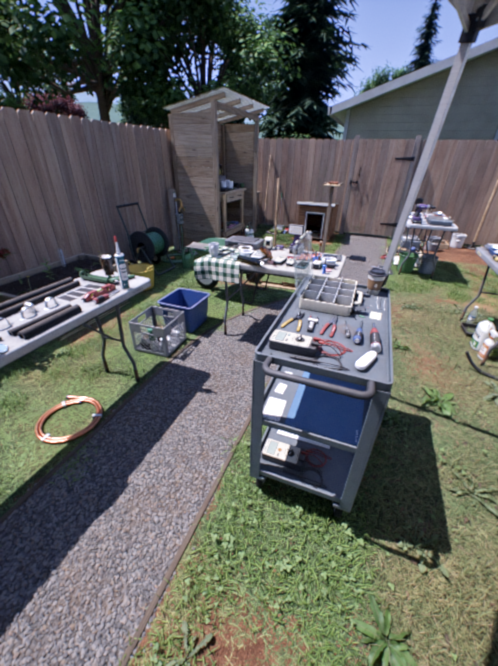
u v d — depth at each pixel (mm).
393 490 1506
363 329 1269
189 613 1118
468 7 980
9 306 1578
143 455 1701
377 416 1003
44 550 1287
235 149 6087
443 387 2265
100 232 3860
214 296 3623
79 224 3558
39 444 1741
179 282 3971
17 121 2760
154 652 1029
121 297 1795
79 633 1066
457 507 1483
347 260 5028
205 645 1030
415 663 1014
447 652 1021
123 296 1809
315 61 19702
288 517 1424
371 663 996
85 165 3478
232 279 2406
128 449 1733
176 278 4099
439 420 1977
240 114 4974
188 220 5201
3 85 41464
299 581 1195
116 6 9941
